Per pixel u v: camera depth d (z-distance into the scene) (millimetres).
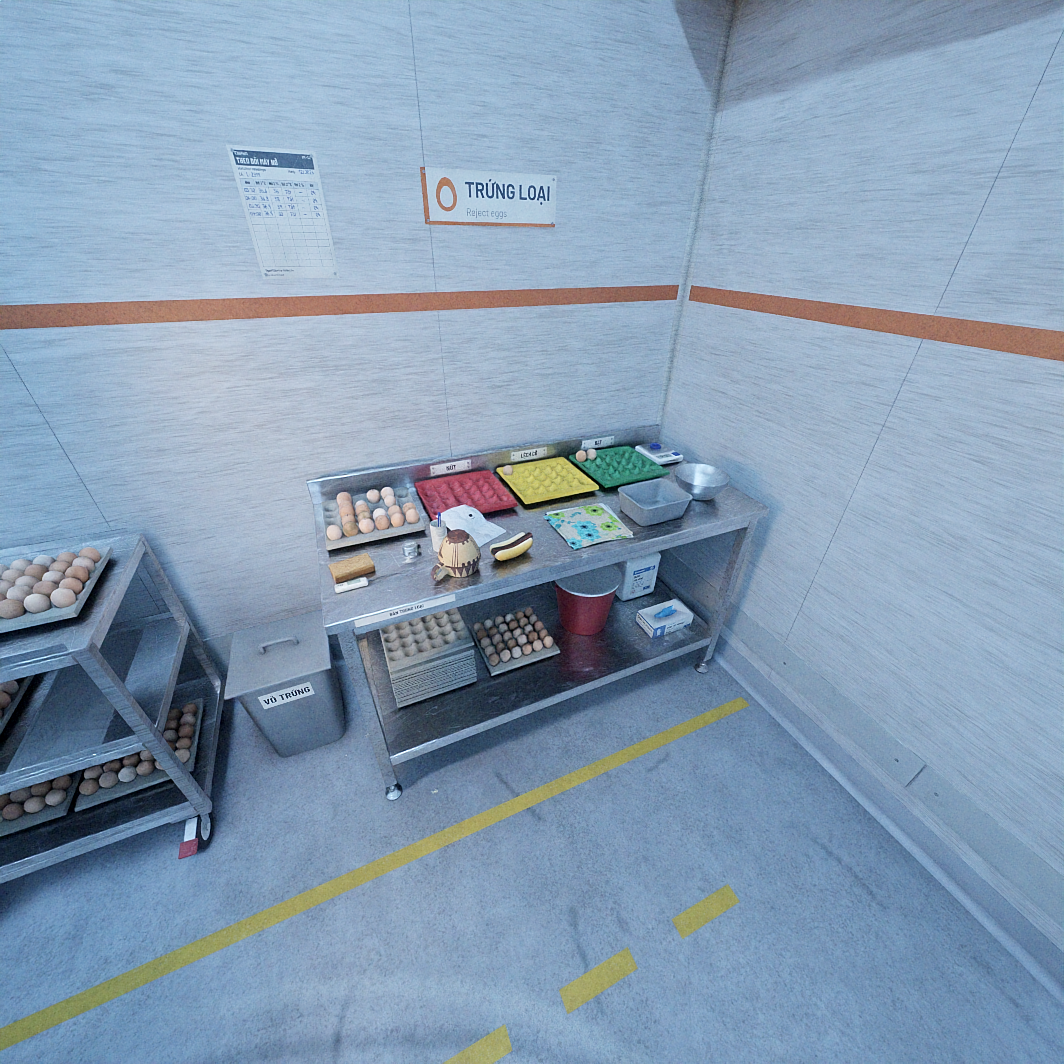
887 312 1243
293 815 1570
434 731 1579
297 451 1591
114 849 1478
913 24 1070
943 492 1217
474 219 1449
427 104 1266
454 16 1199
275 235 1274
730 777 1697
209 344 1340
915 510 1287
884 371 1282
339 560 1335
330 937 1298
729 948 1287
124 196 1124
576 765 1730
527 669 1810
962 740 1305
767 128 1432
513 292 1613
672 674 2097
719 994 1209
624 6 1332
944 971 1251
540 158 1440
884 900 1385
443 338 1597
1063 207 924
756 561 1851
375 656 1858
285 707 1590
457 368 1670
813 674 1711
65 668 1391
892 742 1488
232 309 1319
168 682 1356
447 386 1689
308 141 1207
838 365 1392
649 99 1480
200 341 1328
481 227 1471
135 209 1143
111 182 1104
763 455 1710
